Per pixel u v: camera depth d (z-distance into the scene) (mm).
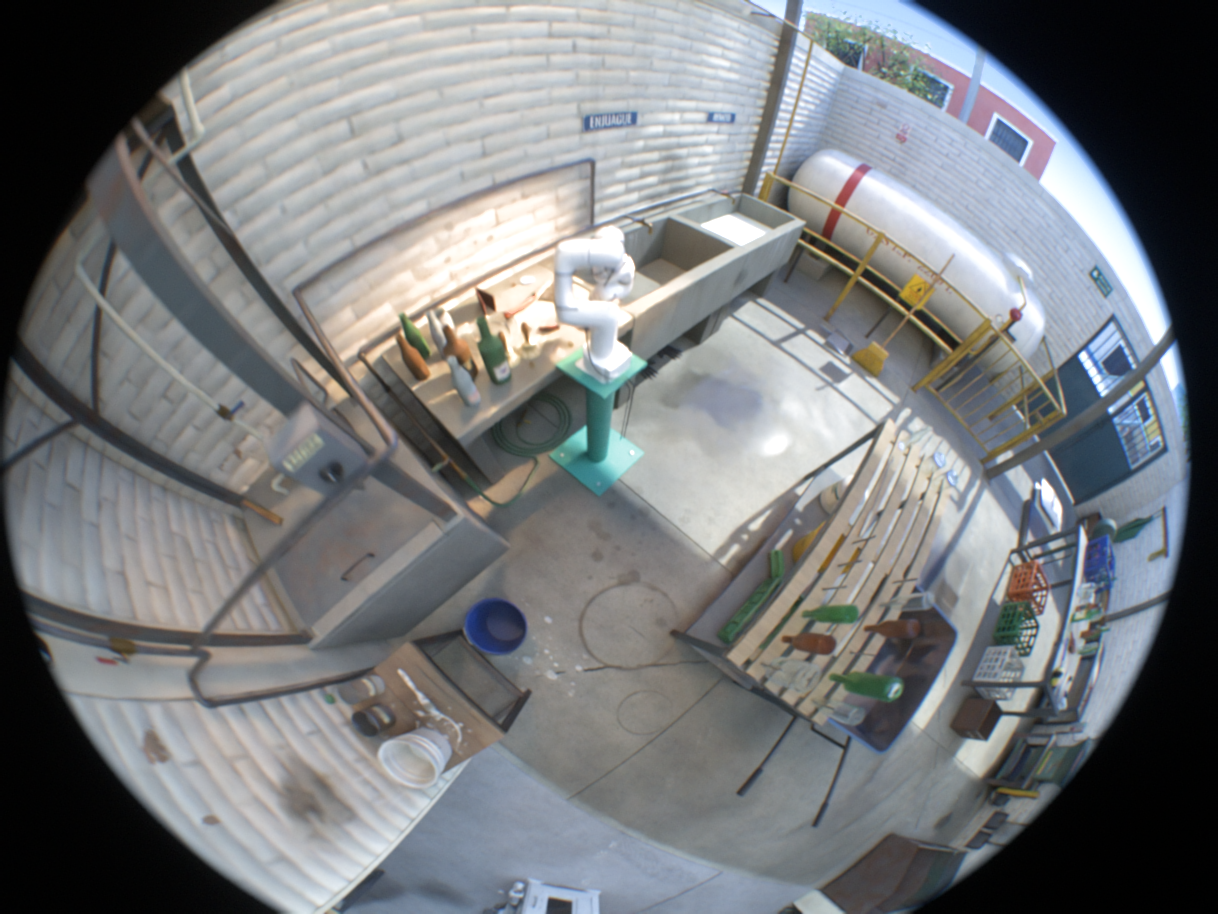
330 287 892
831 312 2438
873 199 1718
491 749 1287
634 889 774
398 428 1551
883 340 2504
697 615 1617
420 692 917
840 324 2538
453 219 1030
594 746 1318
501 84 630
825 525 1075
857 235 2057
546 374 1210
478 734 870
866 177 1665
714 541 1779
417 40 317
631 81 839
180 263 146
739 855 884
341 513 1055
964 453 2034
